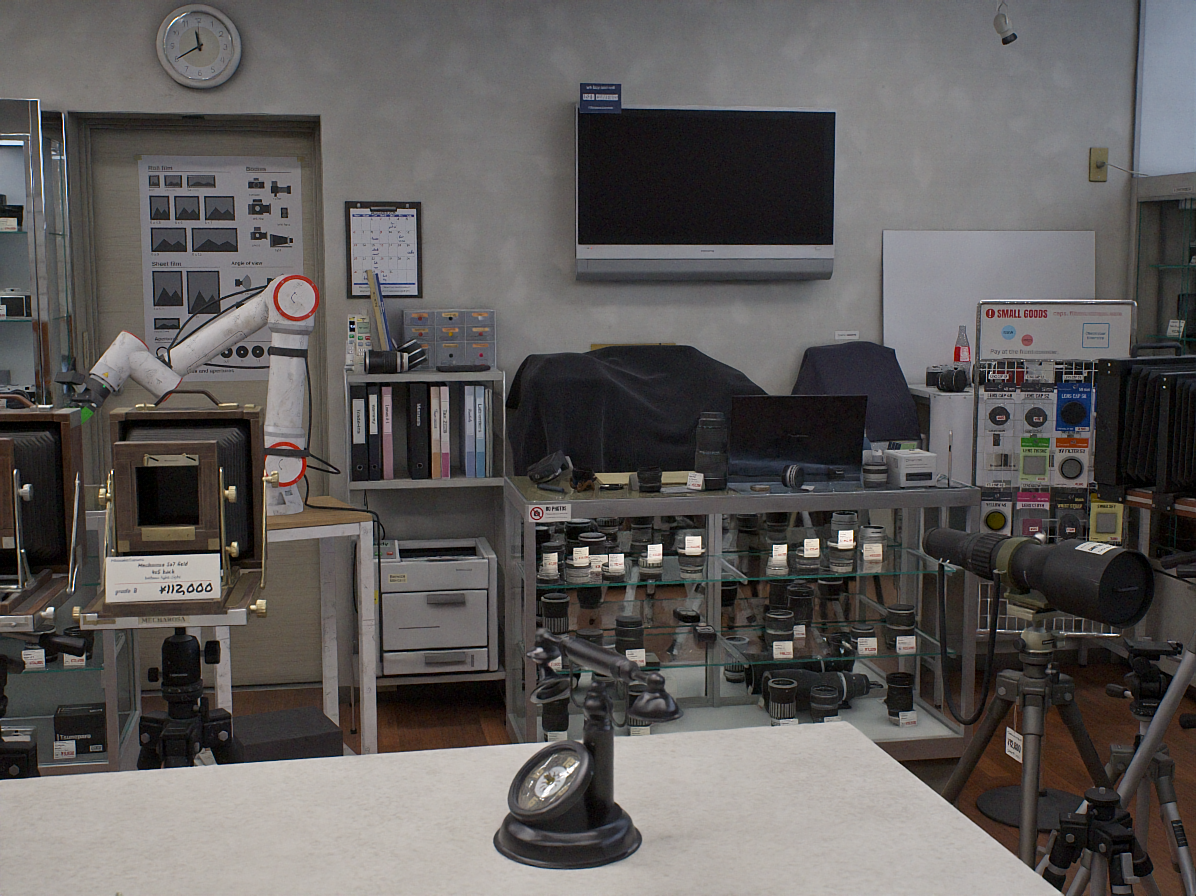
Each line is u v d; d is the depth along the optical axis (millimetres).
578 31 4983
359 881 1469
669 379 4984
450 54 4918
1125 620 2526
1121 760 2913
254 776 1770
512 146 4991
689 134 4991
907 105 5217
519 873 1487
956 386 4934
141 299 5089
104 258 5051
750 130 5027
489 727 4853
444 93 4930
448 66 4922
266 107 4835
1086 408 3929
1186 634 5094
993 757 4552
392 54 4885
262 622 5298
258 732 4006
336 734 4017
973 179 5294
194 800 1691
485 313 4872
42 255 4344
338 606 5077
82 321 4924
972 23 5223
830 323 5265
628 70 5029
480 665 4809
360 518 3917
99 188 5020
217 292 5129
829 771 1784
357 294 4950
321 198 5096
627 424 4803
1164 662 5234
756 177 5050
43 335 4372
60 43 4701
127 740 3785
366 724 3989
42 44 4692
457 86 4935
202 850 1547
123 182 5032
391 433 4715
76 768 3605
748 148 5033
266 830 1601
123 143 5016
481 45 4932
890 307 5269
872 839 1574
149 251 5073
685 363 5023
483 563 4771
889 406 4995
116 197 5034
